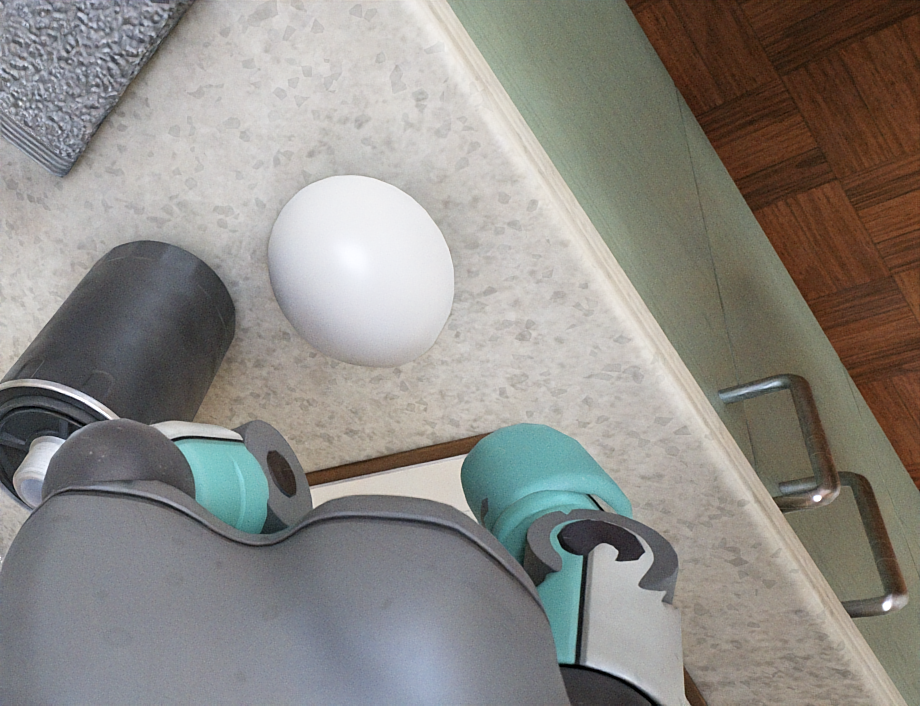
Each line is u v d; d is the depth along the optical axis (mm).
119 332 323
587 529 150
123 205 383
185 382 329
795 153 996
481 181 306
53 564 111
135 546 110
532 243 311
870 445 894
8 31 331
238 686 97
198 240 376
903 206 979
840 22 909
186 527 113
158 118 349
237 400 422
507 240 314
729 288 658
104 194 384
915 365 1070
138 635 101
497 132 294
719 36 963
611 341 319
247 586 106
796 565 343
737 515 338
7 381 314
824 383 830
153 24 306
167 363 324
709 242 678
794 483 504
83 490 121
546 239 308
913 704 537
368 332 293
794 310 887
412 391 372
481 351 346
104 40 317
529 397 348
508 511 165
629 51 776
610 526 149
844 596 518
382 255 283
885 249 1012
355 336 296
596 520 151
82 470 126
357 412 393
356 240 284
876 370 1094
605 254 320
